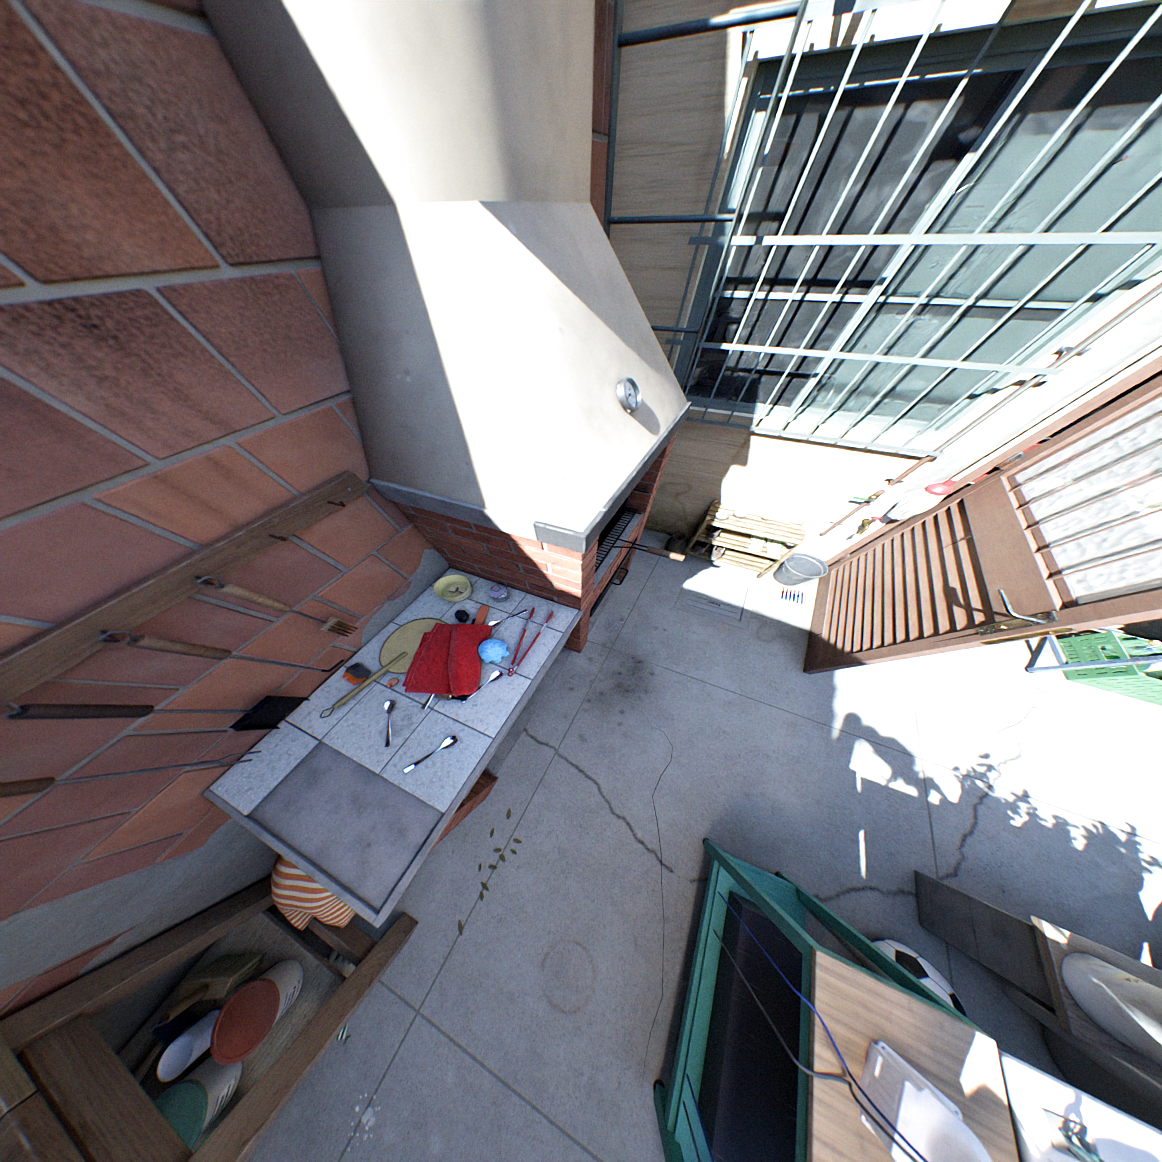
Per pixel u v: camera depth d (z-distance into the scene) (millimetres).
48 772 477
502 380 469
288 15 296
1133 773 1346
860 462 1403
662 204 951
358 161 372
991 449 1180
